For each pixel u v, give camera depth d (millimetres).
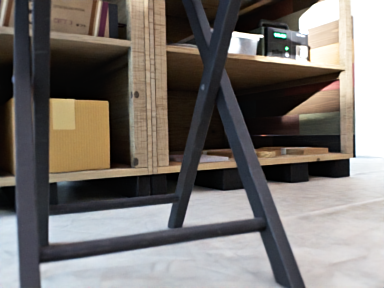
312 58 1527
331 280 419
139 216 767
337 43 1422
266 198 441
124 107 1083
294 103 1617
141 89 942
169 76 1411
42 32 396
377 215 729
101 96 1262
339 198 924
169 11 1422
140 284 416
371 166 1725
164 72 975
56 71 1263
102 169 929
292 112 1628
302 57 1419
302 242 567
